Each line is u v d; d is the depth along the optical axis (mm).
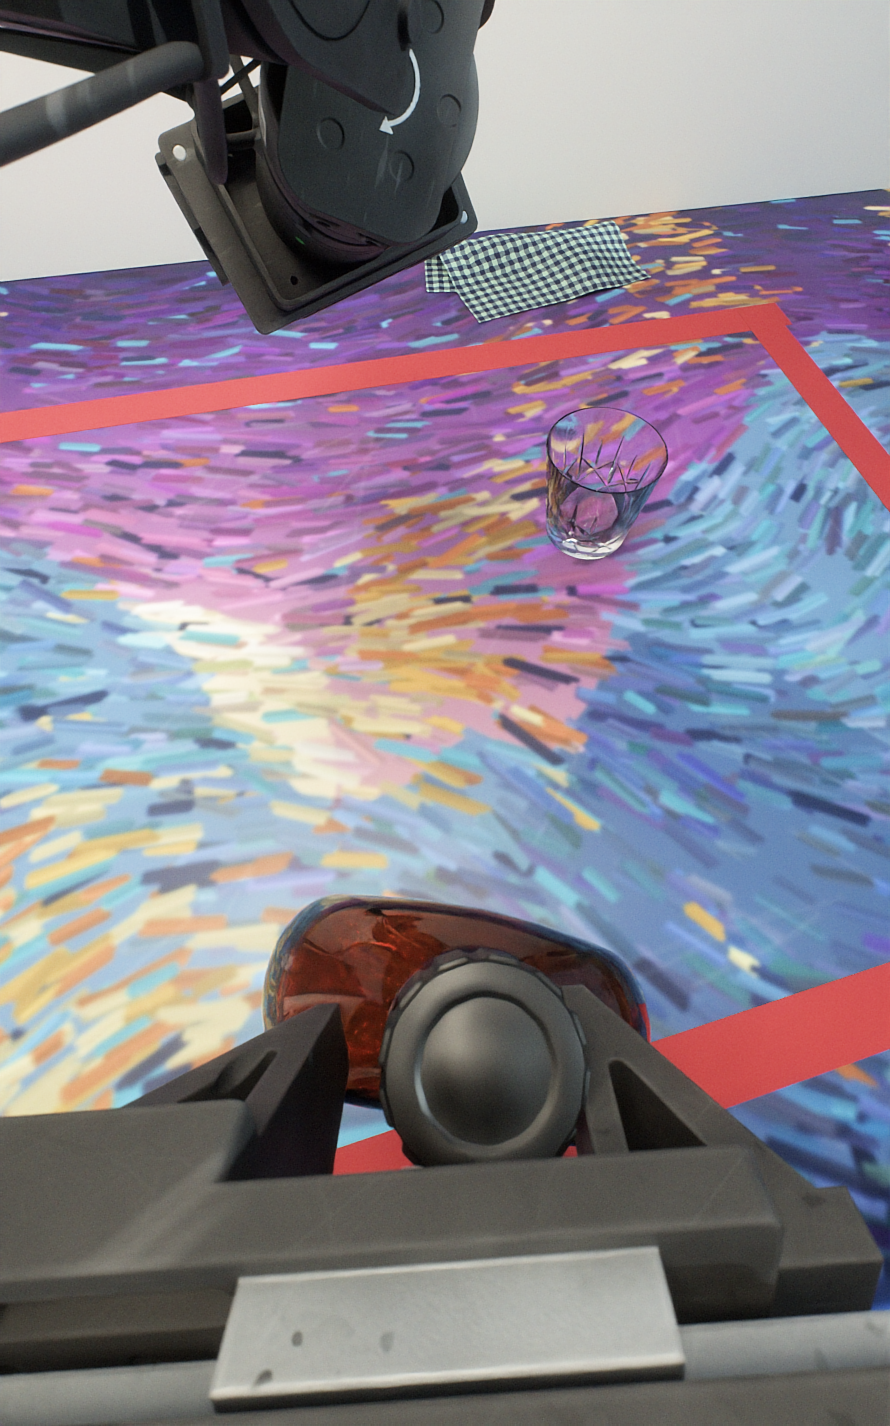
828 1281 77
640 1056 103
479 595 478
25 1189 67
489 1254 60
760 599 485
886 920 376
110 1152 69
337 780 406
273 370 592
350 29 117
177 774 404
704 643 464
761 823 402
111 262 651
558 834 394
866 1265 76
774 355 626
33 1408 57
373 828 392
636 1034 107
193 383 579
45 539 489
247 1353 55
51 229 614
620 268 682
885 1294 297
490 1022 95
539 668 450
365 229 173
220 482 523
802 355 628
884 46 657
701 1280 62
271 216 239
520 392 588
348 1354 54
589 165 684
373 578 482
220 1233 61
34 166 571
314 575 482
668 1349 53
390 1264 60
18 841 381
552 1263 59
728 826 400
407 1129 90
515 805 402
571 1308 56
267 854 382
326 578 481
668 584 489
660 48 611
